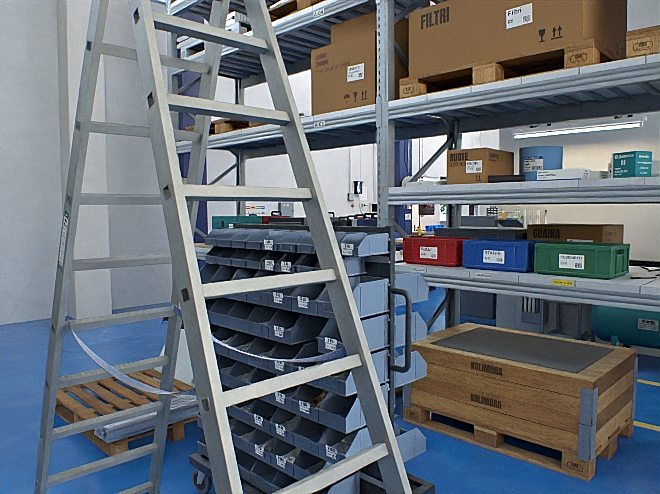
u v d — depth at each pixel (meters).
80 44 6.661
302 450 2.115
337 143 4.897
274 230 2.454
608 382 2.801
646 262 4.501
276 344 2.373
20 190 6.591
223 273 2.502
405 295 1.958
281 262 2.177
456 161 3.222
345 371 2.046
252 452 2.285
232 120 4.751
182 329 4.396
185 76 7.346
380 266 2.033
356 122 3.577
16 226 6.578
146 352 5.236
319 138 4.951
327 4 3.703
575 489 2.593
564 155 5.428
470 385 3.127
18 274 6.619
